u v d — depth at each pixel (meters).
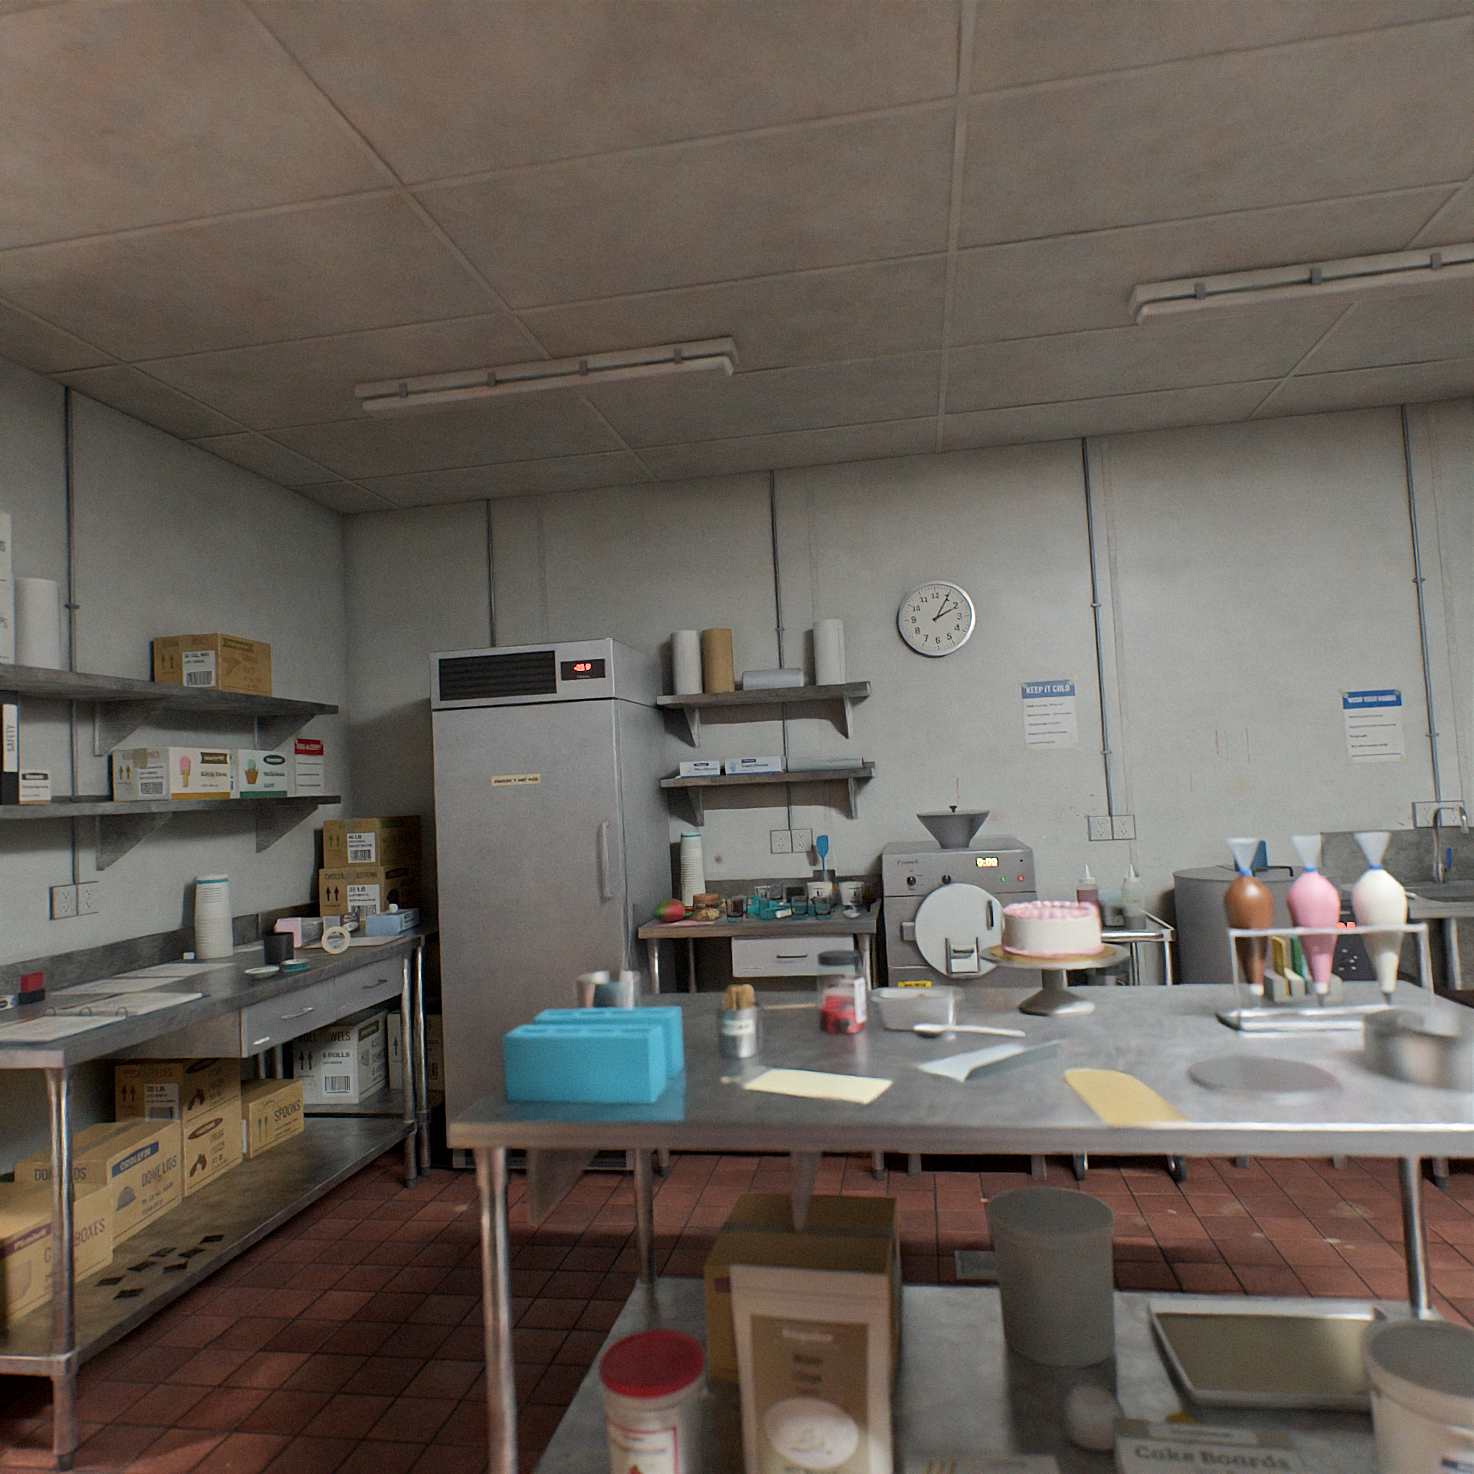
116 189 2.214
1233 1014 1.977
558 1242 3.190
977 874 3.522
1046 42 1.912
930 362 3.361
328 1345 2.648
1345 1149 1.356
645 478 4.447
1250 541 4.077
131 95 1.928
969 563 4.262
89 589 3.253
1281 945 2.102
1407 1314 2.097
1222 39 1.927
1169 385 3.671
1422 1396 1.463
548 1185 1.693
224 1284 3.021
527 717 3.774
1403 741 3.946
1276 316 3.146
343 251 2.509
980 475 4.271
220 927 3.494
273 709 3.776
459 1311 2.790
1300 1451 1.699
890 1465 1.608
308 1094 3.983
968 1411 1.851
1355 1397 1.783
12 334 2.845
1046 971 2.117
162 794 3.223
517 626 4.593
